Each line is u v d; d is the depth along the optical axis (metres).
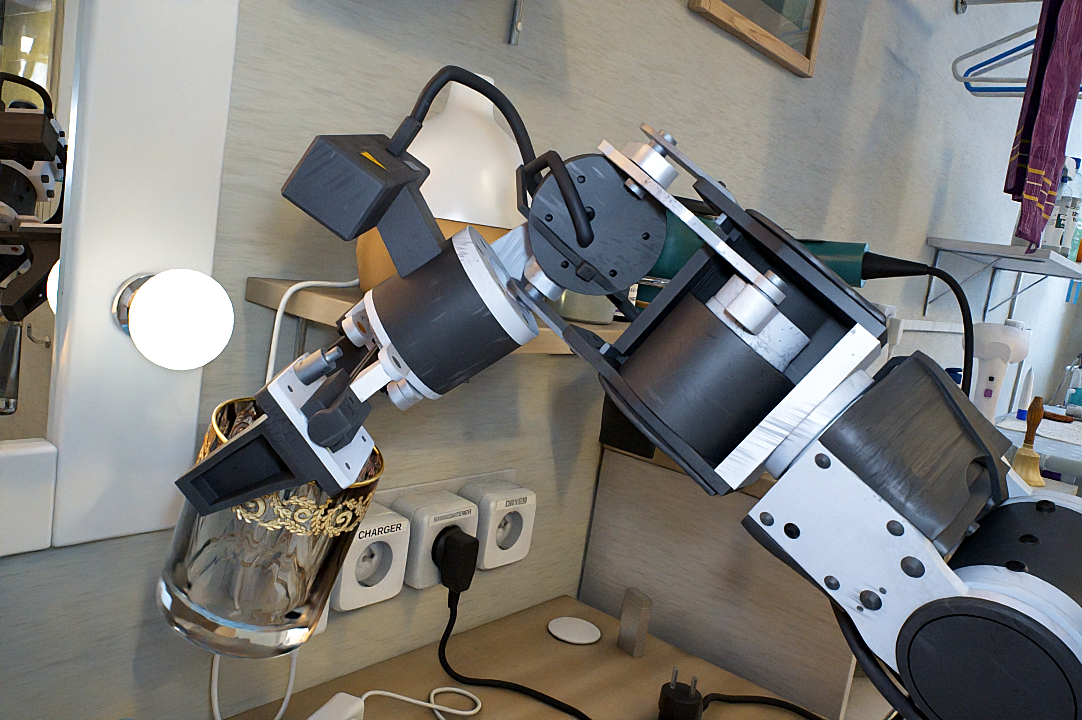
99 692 0.608
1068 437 1.970
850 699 1.038
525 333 0.360
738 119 1.133
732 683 0.878
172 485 0.579
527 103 0.819
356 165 0.300
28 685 0.569
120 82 0.500
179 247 0.548
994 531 0.298
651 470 0.994
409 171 0.365
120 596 0.606
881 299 1.717
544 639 0.912
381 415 0.759
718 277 0.355
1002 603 0.258
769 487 0.900
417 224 0.354
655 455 0.988
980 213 2.160
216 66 0.542
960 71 1.804
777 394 0.321
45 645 0.572
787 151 1.262
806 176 1.330
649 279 0.820
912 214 1.756
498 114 0.793
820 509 0.290
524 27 0.795
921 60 1.612
